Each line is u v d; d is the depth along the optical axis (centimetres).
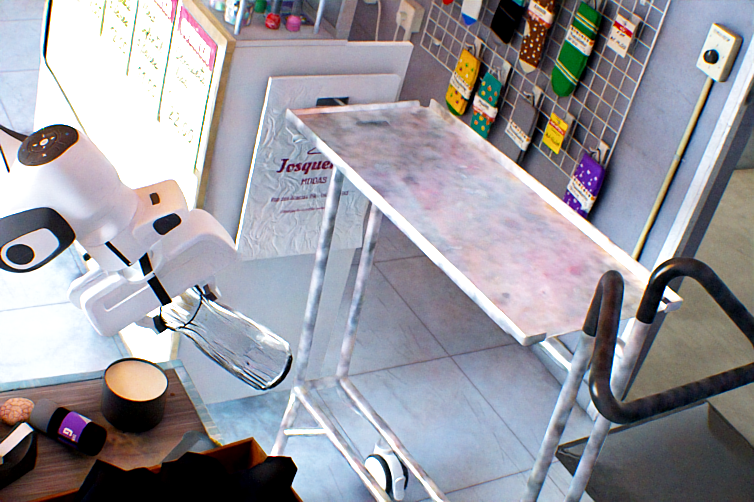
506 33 306.1
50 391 163.7
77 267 297.3
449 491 262.1
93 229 118.0
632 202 277.7
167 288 129.8
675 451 294.2
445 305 326.4
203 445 147.8
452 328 317.7
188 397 171.2
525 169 312.6
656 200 267.9
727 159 261.2
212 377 248.6
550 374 310.9
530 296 166.2
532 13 292.5
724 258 395.9
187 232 126.2
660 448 293.8
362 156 196.8
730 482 288.4
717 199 269.8
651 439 296.2
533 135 307.8
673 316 353.2
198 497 125.7
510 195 194.7
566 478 275.8
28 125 352.3
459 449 275.5
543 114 303.1
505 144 312.5
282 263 237.7
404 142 205.4
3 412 154.8
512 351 315.6
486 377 302.6
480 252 174.9
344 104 219.0
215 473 129.2
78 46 272.3
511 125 308.9
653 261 273.7
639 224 276.5
